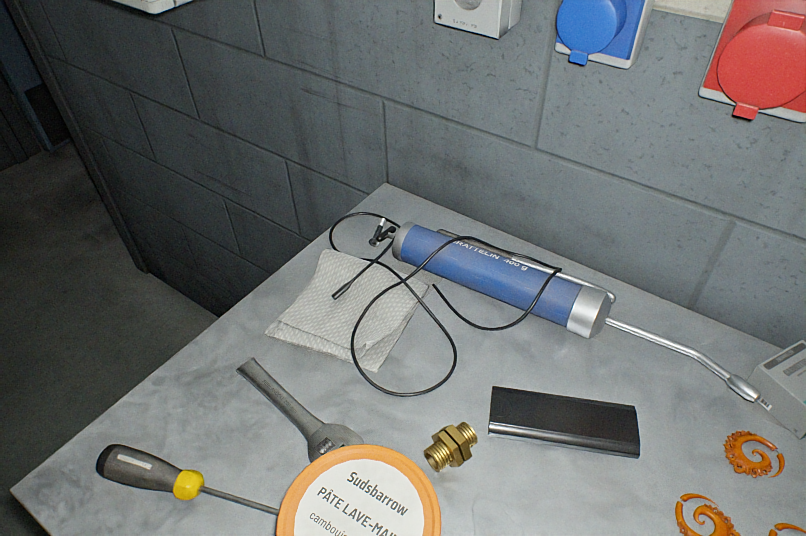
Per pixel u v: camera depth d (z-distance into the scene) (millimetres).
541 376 676
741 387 609
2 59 2282
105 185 1755
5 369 1743
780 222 615
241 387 674
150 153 1446
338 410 649
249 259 1468
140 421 644
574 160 722
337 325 725
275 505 573
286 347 714
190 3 994
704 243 683
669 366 682
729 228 653
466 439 579
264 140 1108
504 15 614
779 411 622
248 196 1276
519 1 630
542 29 646
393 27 767
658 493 573
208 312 1891
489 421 614
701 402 646
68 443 626
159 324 1858
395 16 754
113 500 580
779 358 633
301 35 879
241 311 759
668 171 656
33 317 1891
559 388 664
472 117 777
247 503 563
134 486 573
